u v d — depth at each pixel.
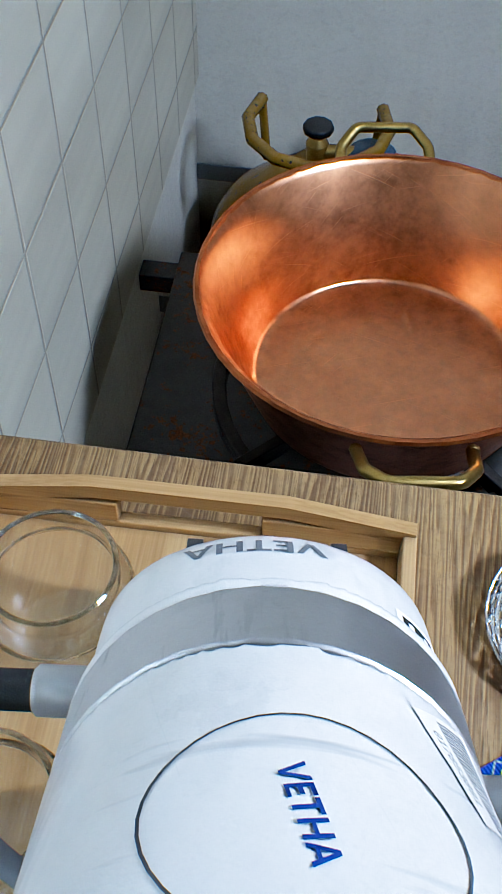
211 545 0.245
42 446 0.746
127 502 0.718
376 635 0.189
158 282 1.393
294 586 0.197
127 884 0.128
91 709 0.182
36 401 0.980
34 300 0.937
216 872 0.127
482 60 1.534
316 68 1.582
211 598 0.193
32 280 0.924
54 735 0.610
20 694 0.225
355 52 1.553
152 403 1.239
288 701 0.160
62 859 0.138
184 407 1.236
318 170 1.130
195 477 0.731
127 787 0.146
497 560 0.694
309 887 0.126
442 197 1.148
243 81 1.617
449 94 1.584
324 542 0.681
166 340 1.300
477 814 0.155
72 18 0.946
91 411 1.194
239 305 1.105
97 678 0.191
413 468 0.989
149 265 1.398
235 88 1.628
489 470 1.055
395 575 0.677
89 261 1.106
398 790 0.146
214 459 1.191
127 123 1.197
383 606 0.229
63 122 0.958
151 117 1.317
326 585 0.199
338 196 1.151
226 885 0.125
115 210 1.191
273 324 1.165
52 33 0.896
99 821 0.141
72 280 1.051
